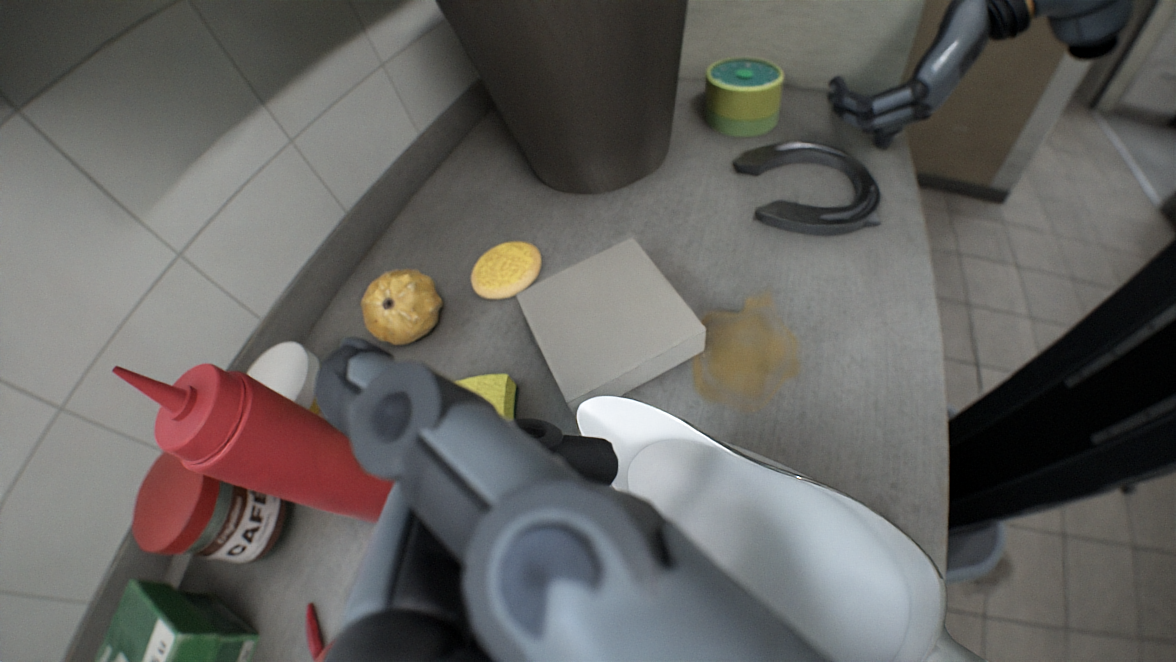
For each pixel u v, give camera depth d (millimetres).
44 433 186
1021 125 1169
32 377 178
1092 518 787
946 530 211
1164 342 283
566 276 336
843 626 168
